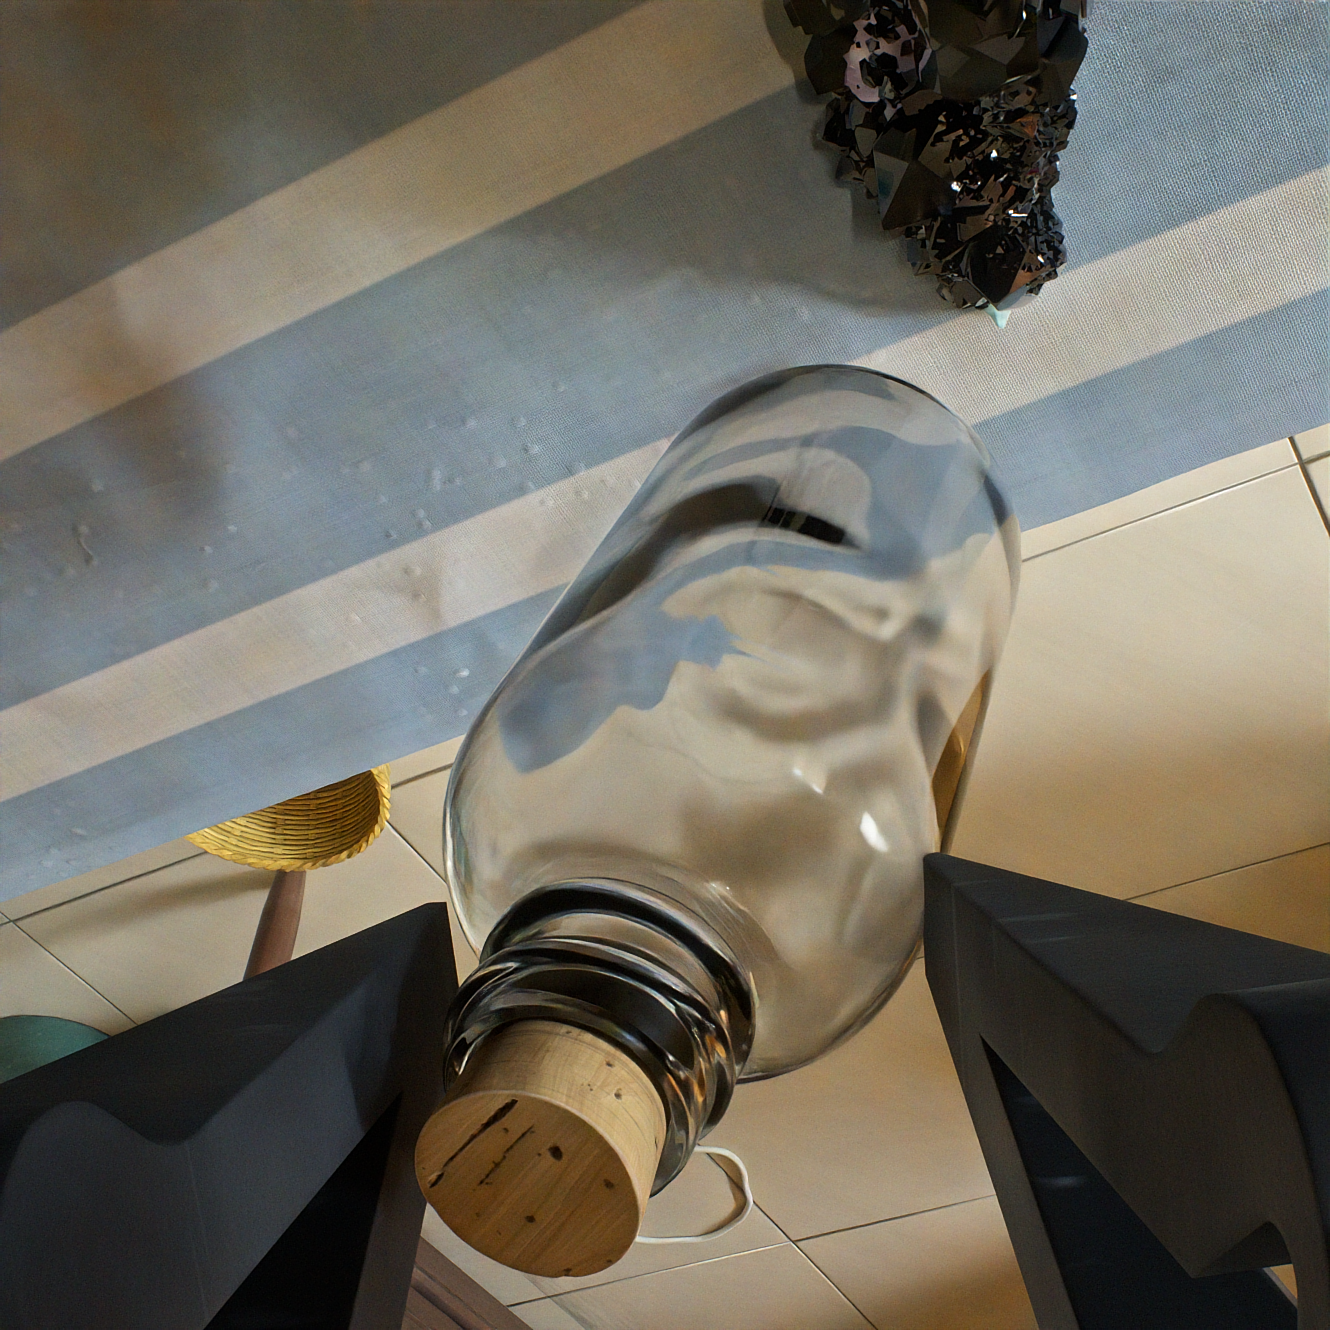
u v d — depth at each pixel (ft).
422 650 0.930
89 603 0.921
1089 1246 0.396
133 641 0.937
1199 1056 0.287
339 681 0.948
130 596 0.916
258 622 0.923
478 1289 7.109
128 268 0.788
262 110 0.735
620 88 0.721
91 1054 0.379
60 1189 0.276
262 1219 0.353
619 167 0.744
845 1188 6.826
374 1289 0.416
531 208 0.758
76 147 0.751
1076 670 5.014
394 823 5.588
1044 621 4.902
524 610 0.908
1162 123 0.718
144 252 0.783
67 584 0.913
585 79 0.719
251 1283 0.409
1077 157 0.730
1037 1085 0.392
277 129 0.741
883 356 0.797
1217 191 0.736
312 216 0.766
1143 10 0.688
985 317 0.781
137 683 0.957
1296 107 0.711
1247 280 0.763
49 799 1.023
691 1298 7.440
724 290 0.780
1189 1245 0.303
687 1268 7.282
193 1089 0.350
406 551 0.887
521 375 0.814
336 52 0.717
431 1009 0.475
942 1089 6.369
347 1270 0.409
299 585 0.905
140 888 5.865
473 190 0.754
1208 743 5.174
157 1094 0.349
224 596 0.913
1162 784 5.295
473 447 0.843
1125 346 0.787
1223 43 0.695
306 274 0.785
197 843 5.247
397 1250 0.434
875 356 0.798
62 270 0.791
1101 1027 0.339
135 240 0.779
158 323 0.806
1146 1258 0.393
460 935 5.939
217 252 0.781
